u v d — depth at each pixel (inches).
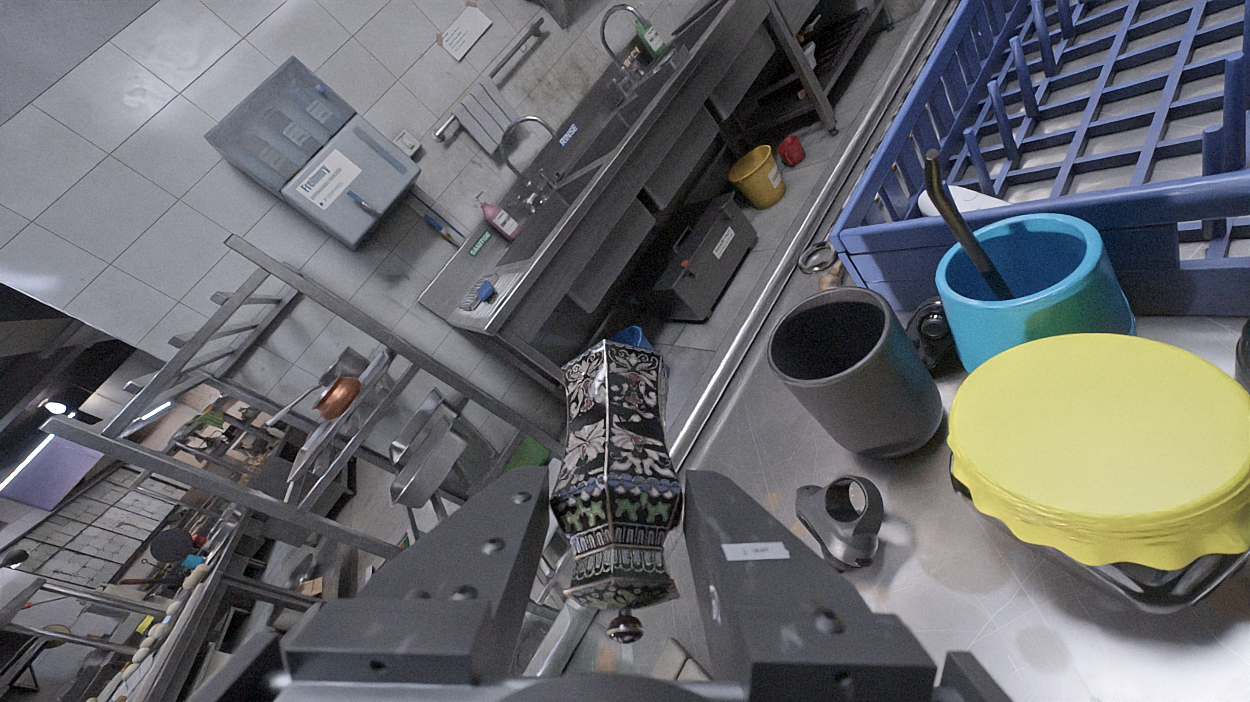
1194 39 13.26
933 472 11.49
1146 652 7.62
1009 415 7.44
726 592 4.06
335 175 60.69
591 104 88.85
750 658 3.14
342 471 189.96
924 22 23.92
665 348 85.73
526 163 84.28
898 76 22.92
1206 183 7.81
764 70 114.65
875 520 10.78
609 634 5.57
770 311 19.70
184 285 60.92
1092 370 7.03
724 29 71.28
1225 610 7.34
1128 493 5.97
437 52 74.38
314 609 54.48
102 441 35.30
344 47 67.63
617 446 6.44
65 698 126.63
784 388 16.55
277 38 63.42
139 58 56.55
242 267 63.96
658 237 91.19
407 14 71.54
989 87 13.69
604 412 6.92
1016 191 14.75
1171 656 7.43
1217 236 9.93
